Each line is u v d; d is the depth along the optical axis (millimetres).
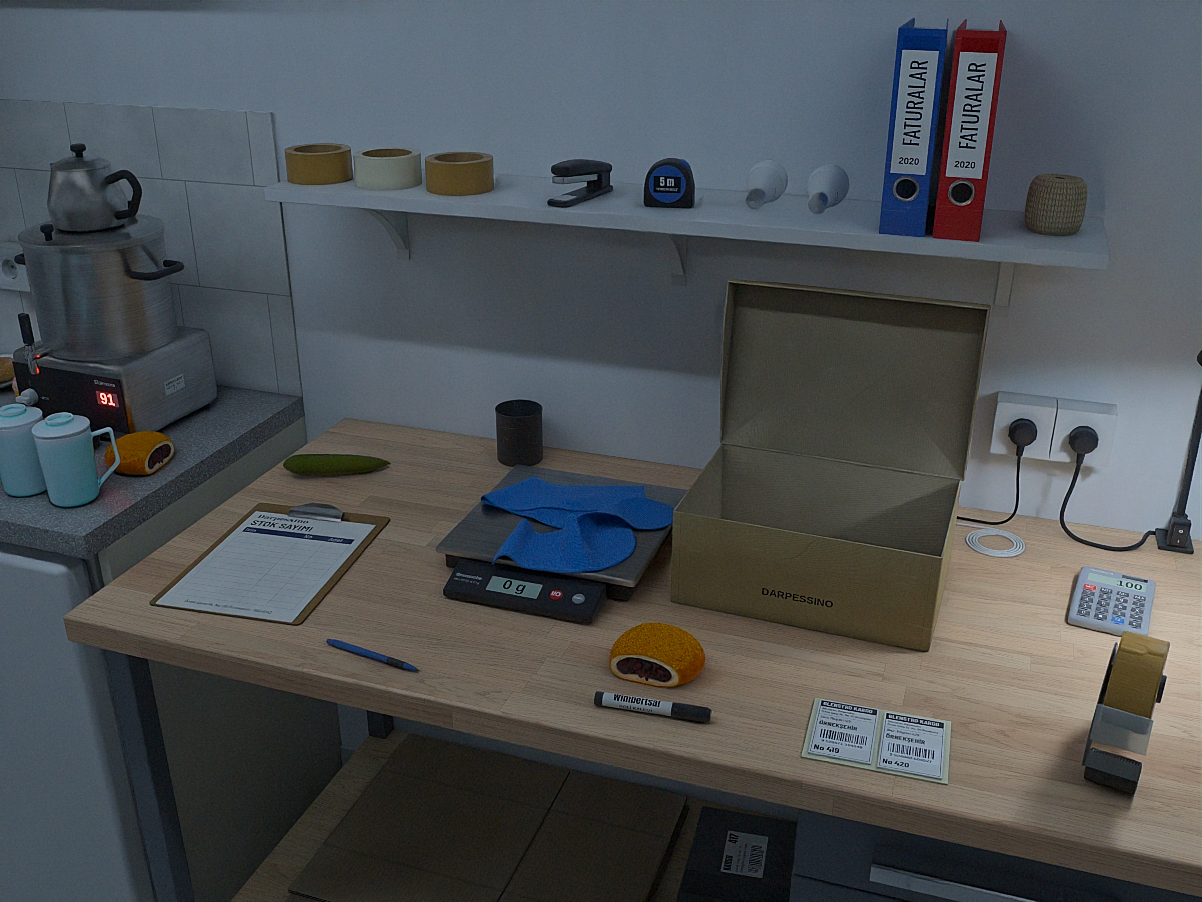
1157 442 1746
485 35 1844
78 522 1764
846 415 1685
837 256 1797
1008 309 1738
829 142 1734
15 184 2265
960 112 1459
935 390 1632
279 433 2182
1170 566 1704
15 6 2112
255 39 1979
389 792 2253
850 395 1676
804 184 1771
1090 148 1620
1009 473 1841
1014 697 1414
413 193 1784
